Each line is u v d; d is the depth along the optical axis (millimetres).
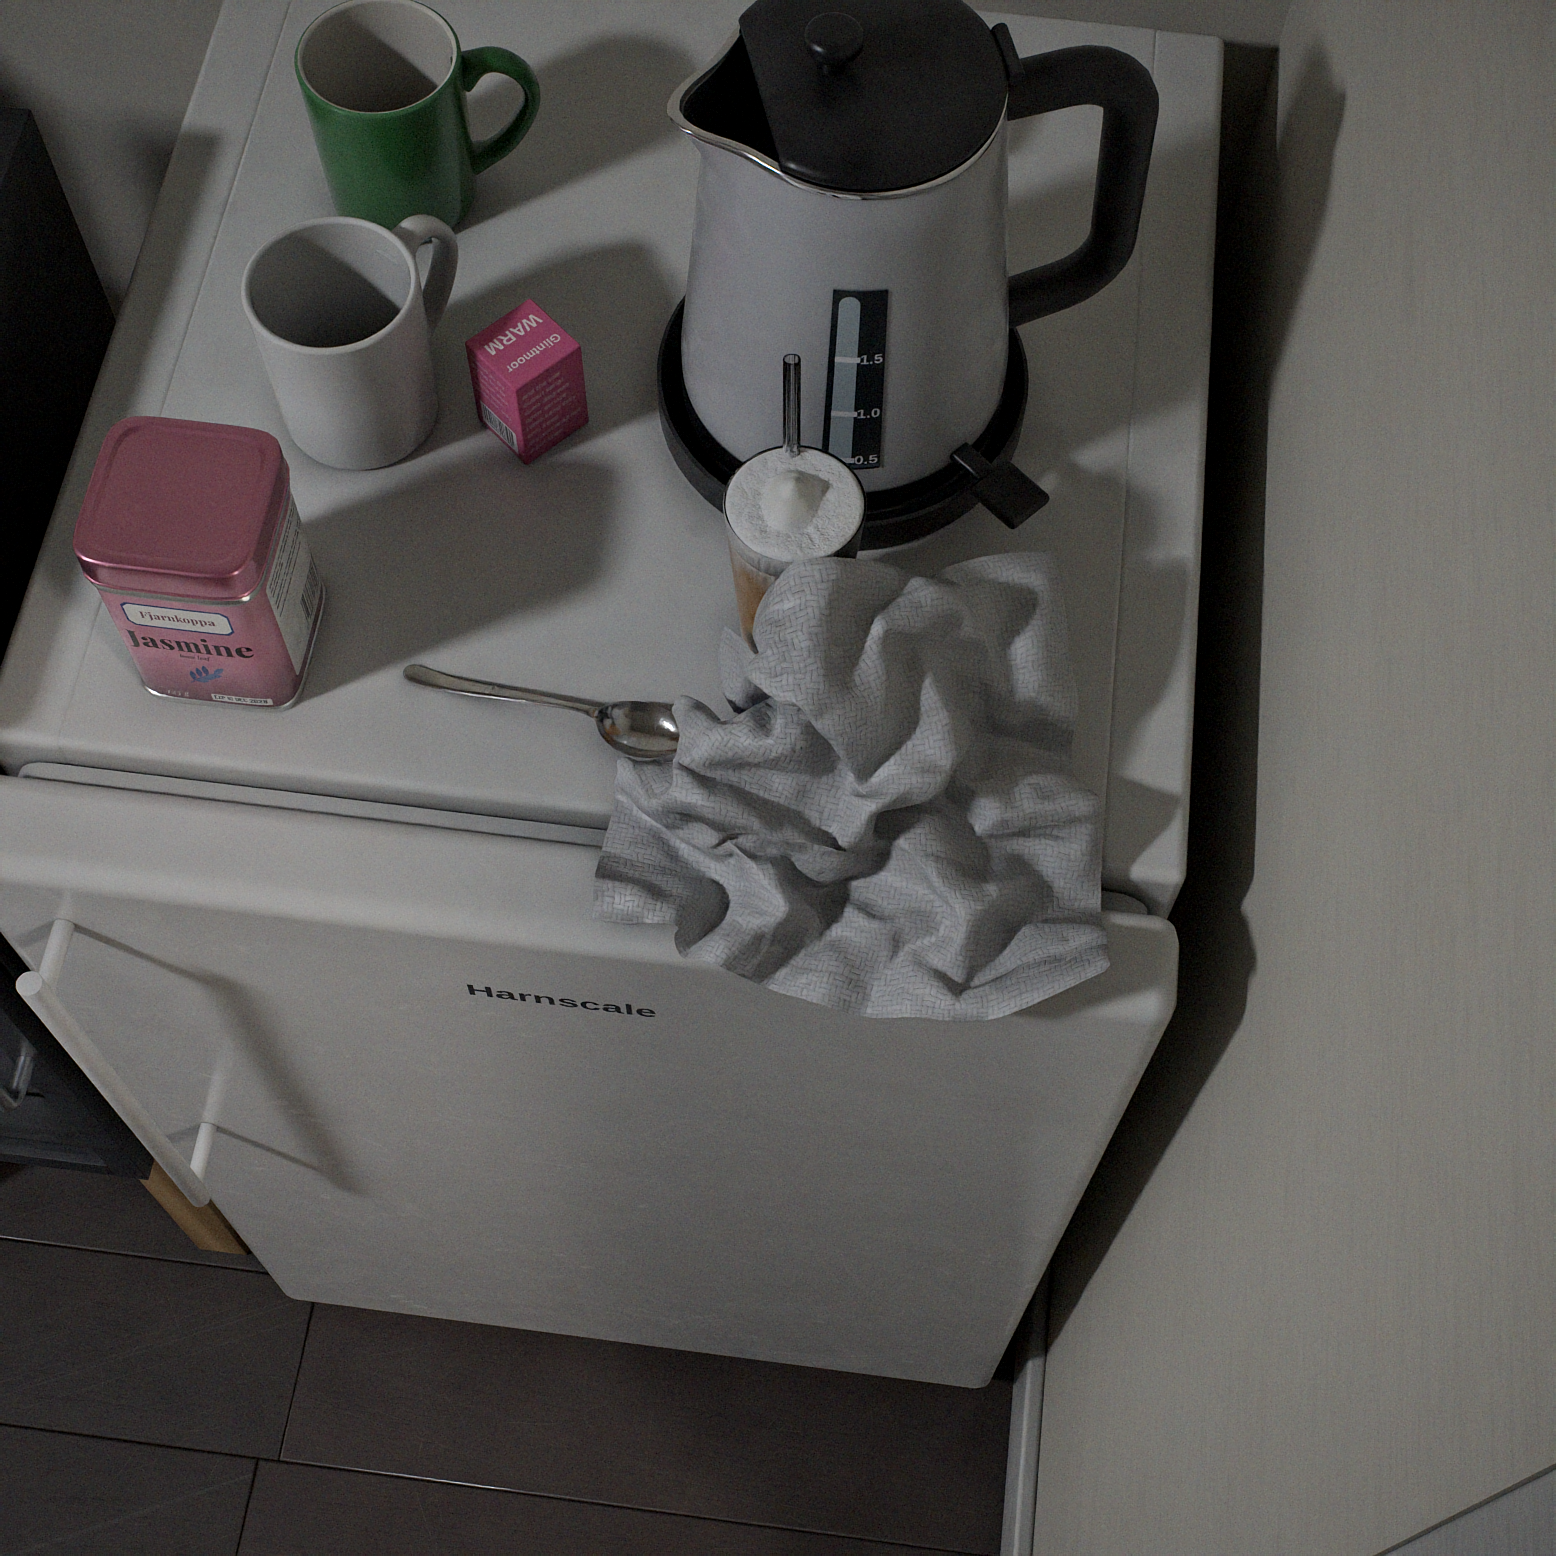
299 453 1049
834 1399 1685
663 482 1046
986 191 888
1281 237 1134
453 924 947
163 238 1108
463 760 976
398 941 963
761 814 908
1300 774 911
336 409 996
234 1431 1666
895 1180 1190
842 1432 1674
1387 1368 663
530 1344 1700
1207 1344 966
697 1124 1145
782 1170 1200
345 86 1090
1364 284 900
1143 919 953
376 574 1019
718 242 918
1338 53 1029
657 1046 1044
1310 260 1037
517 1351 1697
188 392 1064
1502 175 697
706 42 1176
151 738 978
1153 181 1137
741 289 924
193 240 1107
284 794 984
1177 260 1113
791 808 923
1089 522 1040
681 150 1141
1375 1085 720
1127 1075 1000
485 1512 1642
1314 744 889
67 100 1393
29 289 1076
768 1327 1546
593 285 1099
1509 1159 569
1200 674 1237
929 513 1015
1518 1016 576
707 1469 1659
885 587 916
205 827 963
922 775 904
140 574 885
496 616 1010
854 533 903
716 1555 1631
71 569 1017
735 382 972
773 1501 1650
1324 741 870
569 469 1048
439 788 970
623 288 1099
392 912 948
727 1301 1491
